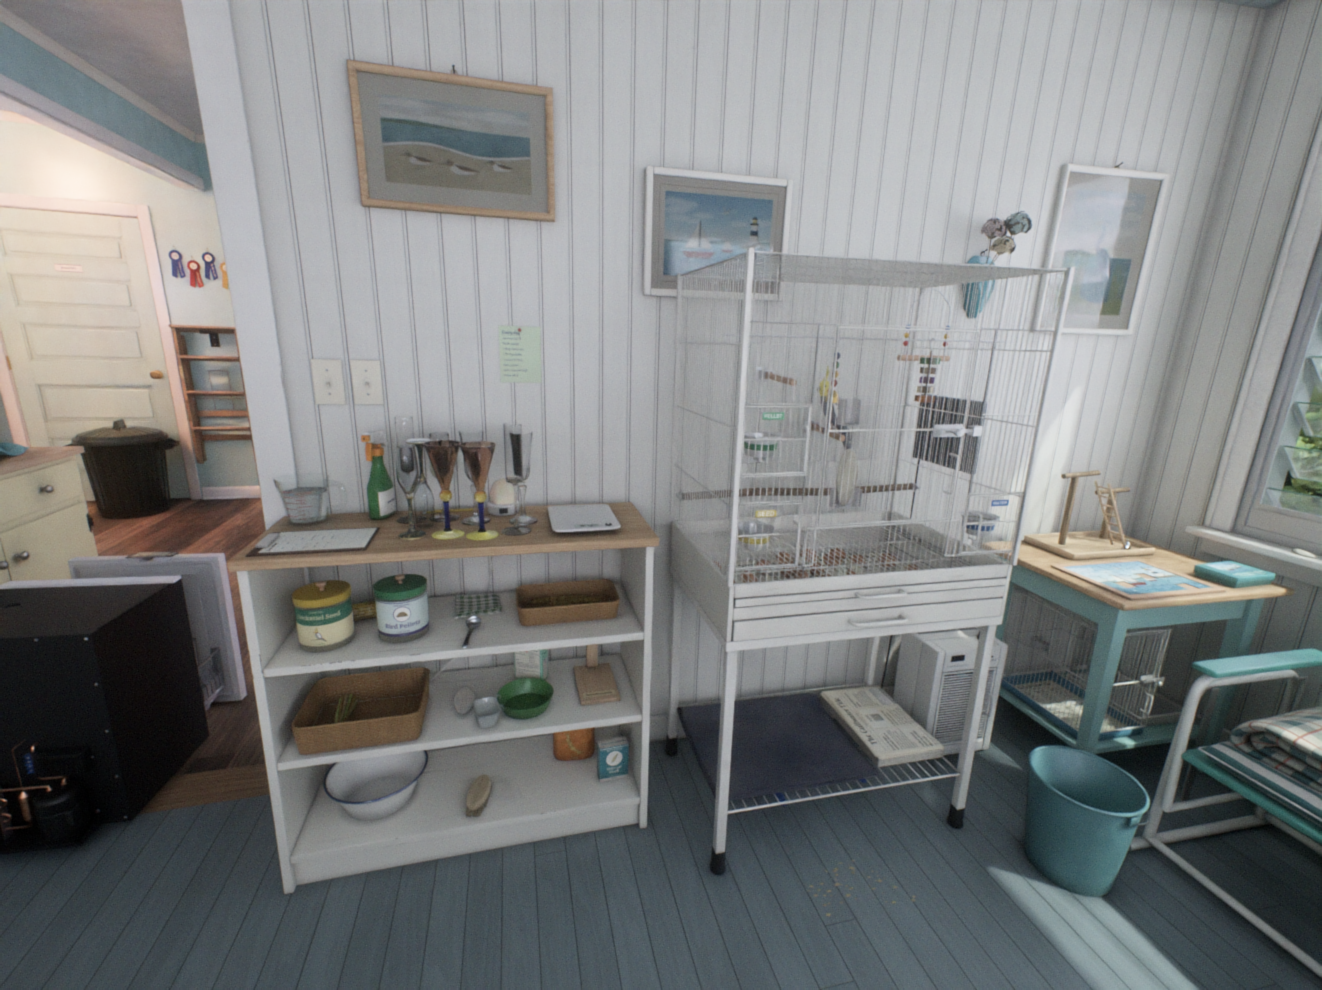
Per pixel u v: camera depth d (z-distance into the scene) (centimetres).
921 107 174.4
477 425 166.6
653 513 185.9
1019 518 149.7
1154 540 227.8
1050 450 216.7
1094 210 195.4
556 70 150.1
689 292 169.1
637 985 129.0
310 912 143.5
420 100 144.2
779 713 192.7
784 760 171.4
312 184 143.9
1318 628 184.4
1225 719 195.5
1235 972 137.3
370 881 151.5
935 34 170.2
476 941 137.3
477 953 134.8
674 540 179.1
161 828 166.7
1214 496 206.4
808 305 181.1
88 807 165.3
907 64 170.4
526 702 163.8
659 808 176.4
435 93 144.6
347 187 145.7
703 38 156.3
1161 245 205.9
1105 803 162.9
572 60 150.4
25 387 435.7
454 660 182.3
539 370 166.8
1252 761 144.1
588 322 166.9
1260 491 197.4
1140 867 162.9
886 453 200.7
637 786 170.3
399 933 138.9
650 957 134.7
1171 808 159.8
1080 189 192.3
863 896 150.9
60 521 225.2
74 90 308.4
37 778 161.3
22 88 273.5
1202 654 214.2
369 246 149.8
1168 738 194.2
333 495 162.2
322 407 156.3
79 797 159.2
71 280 427.9
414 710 159.2
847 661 218.7
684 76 157.4
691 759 197.1
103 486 416.1
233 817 170.5
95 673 156.6
